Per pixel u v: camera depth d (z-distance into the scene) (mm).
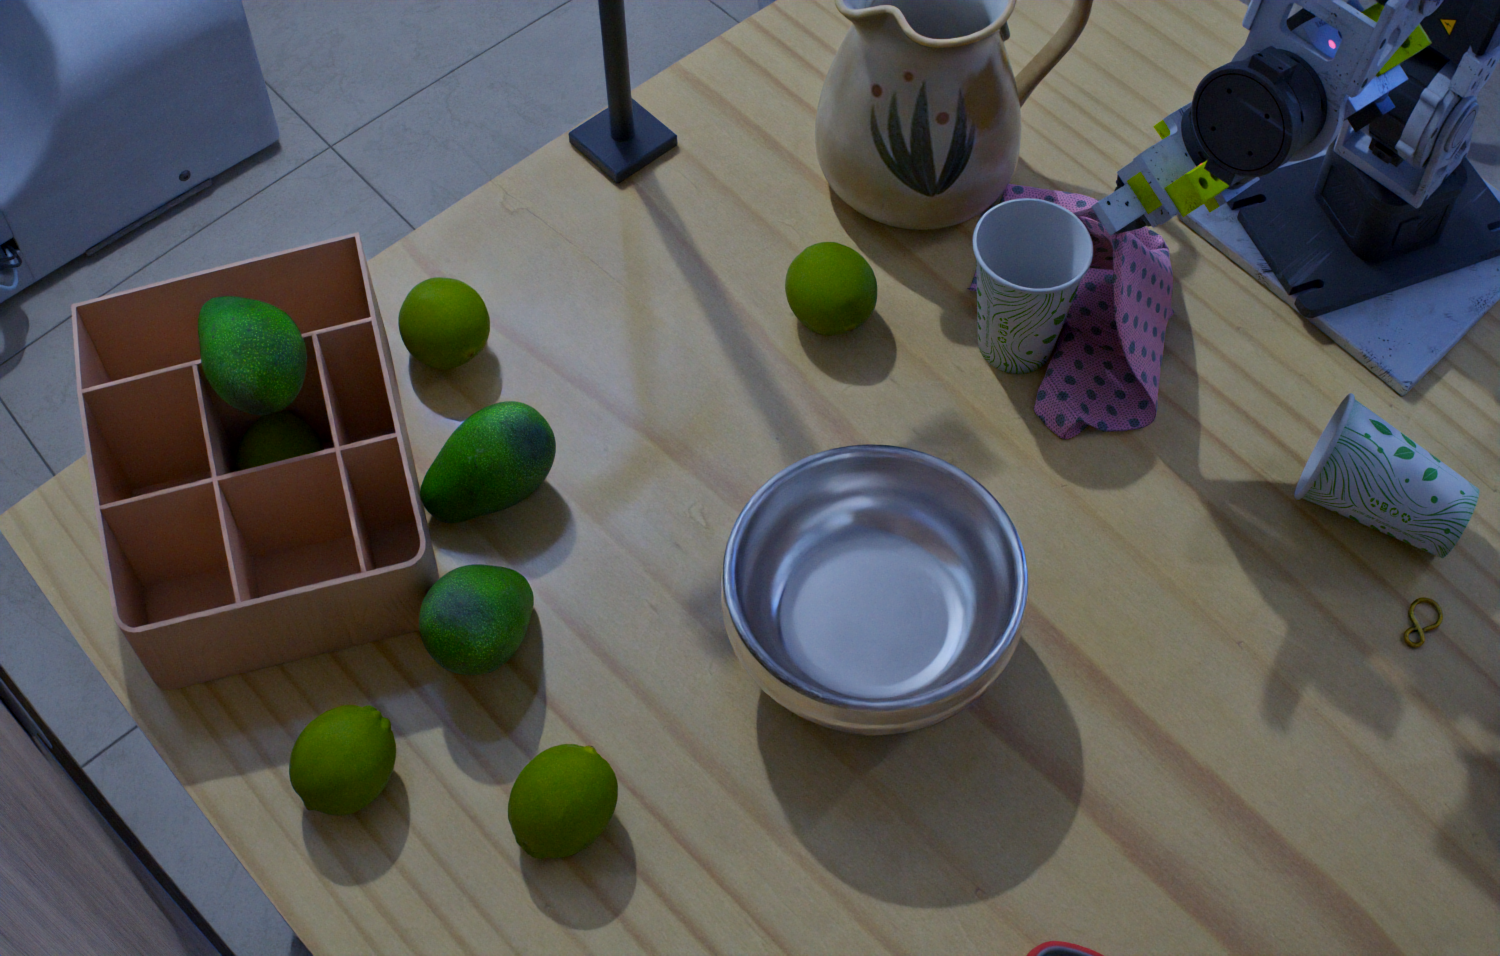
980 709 1120
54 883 596
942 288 1300
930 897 1054
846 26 1448
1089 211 1178
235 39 2362
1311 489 1156
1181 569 1172
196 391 1146
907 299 1295
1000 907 1049
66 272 2459
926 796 1089
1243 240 1308
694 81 1415
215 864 1984
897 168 1256
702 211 1342
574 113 2601
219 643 1101
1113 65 1423
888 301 1294
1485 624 1144
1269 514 1194
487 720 1120
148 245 2482
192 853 1991
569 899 1056
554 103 2613
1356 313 1271
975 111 1231
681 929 1045
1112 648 1142
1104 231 1153
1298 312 1287
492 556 1184
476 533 1194
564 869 1066
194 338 1213
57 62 2220
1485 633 1141
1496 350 1267
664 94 1408
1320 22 952
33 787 829
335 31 2708
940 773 1097
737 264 1314
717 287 1303
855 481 1132
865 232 1329
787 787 1094
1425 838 1064
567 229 1334
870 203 1291
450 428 1239
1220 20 1454
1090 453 1222
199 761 1104
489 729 1117
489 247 1326
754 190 1352
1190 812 1079
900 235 1327
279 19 2727
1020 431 1233
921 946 1037
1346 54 919
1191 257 1315
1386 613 1151
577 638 1151
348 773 1045
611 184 1357
